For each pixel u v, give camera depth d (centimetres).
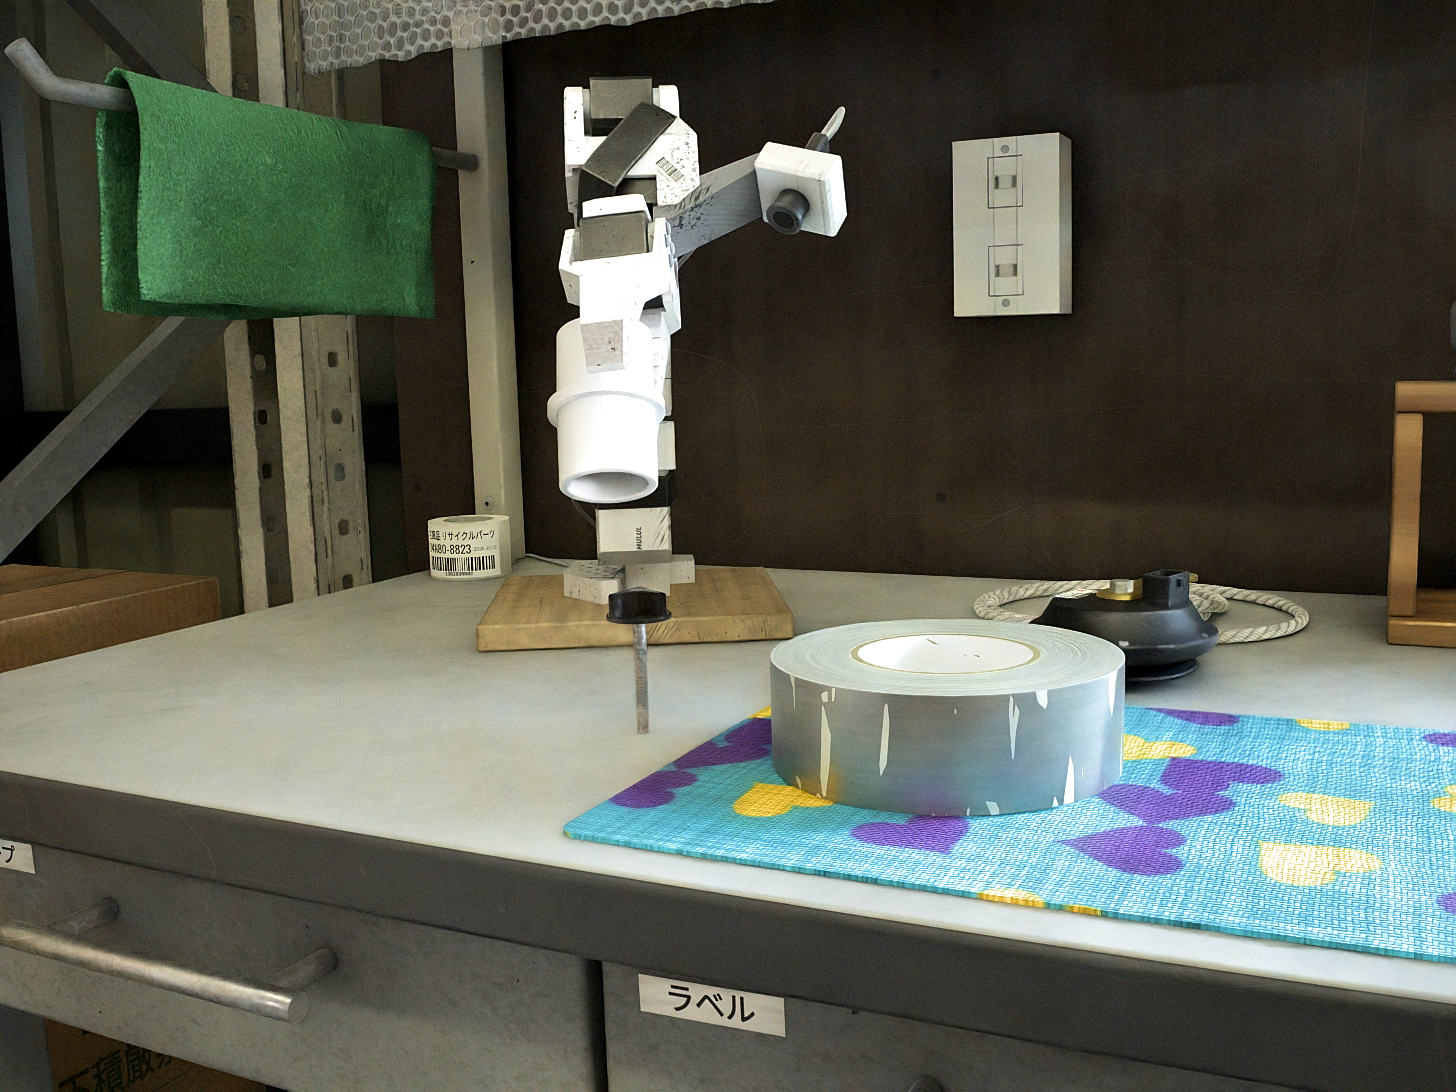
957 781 47.9
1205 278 91.6
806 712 50.6
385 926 52.9
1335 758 53.3
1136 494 95.6
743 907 42.1
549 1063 50.2
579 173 59.5
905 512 103.3
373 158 96.7
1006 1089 42.3
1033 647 54.8
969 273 94.6
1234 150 89.6
